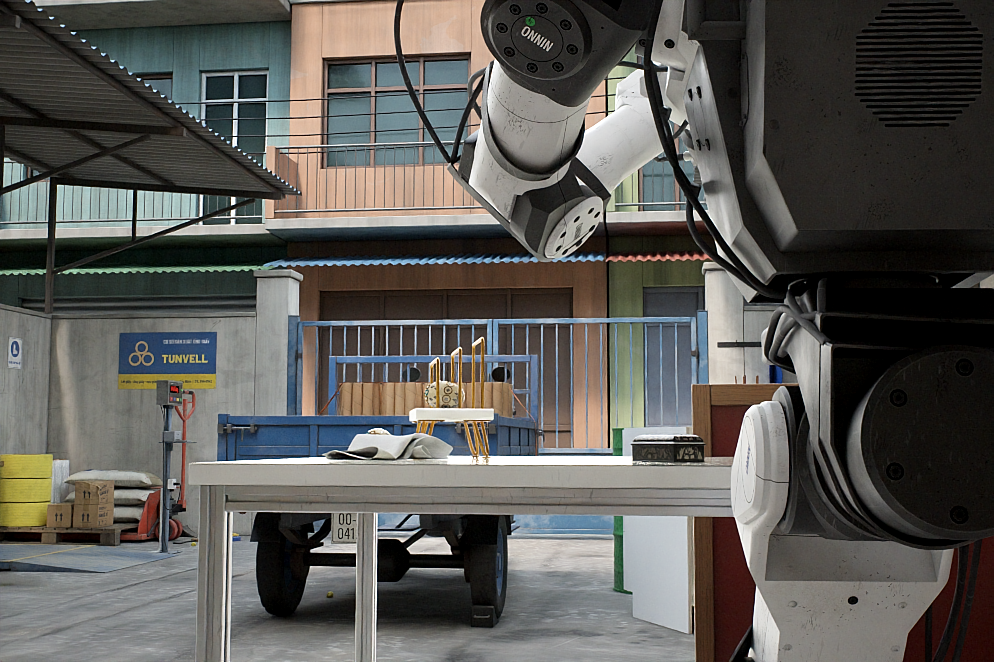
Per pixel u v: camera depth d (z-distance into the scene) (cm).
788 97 77.6
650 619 542.6
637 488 132.7
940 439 69.1
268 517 545.4
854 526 81.0
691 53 91.0
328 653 460.8
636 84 130.1
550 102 101.9
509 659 448.9
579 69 92.6
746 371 992.2
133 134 892.4
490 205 117.8
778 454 85.5
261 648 471.6
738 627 220.8
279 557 541.7
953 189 77.7
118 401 1060.7
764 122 77.9
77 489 941.7
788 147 78.0
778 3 77.1
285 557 560.6
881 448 69.1
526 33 91.1
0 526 950.7
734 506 96.8
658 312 1617.0
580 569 766.7
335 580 703.1
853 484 73.5
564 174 112.1
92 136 910.2
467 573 544.9
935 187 77.7
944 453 68.9
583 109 105.3
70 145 950.9
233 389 1048.0
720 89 86.9
